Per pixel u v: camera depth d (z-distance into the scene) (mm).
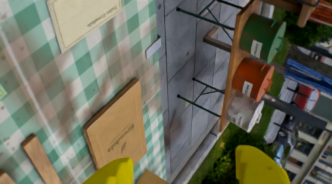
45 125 372
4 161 336
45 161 385
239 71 2127
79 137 443
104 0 365
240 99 2402
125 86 491
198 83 2981
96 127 453
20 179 370
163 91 2395
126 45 447
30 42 303
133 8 424
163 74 2274
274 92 7552
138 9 435
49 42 325
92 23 365
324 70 6386
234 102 2401
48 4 300
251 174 85
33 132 359
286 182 80
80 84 397
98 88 434
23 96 324
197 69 2807
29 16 289
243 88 2139
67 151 431
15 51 292
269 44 1791
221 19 2796
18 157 353
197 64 2756
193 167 3777
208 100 3492
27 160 368
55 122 385
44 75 338
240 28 1820
